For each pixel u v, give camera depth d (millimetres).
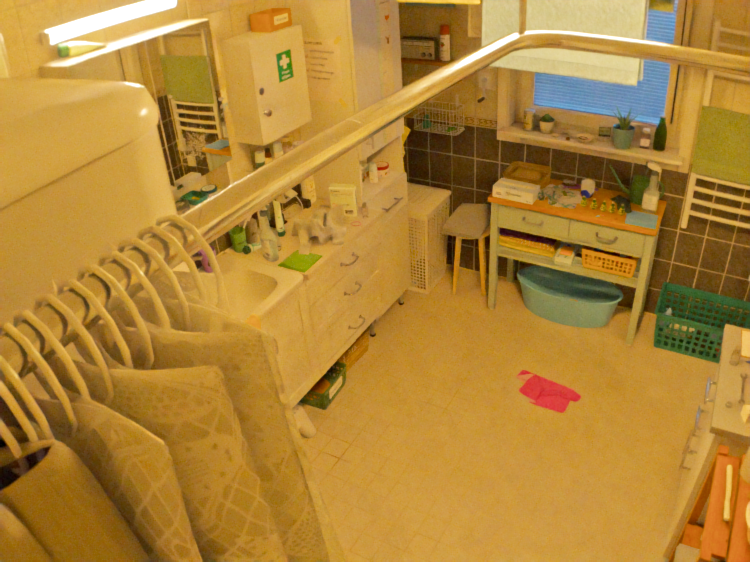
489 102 3343
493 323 3548
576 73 1777
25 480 240
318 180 3019
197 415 314
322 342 2705
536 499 2515
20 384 253
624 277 3183
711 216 2983
